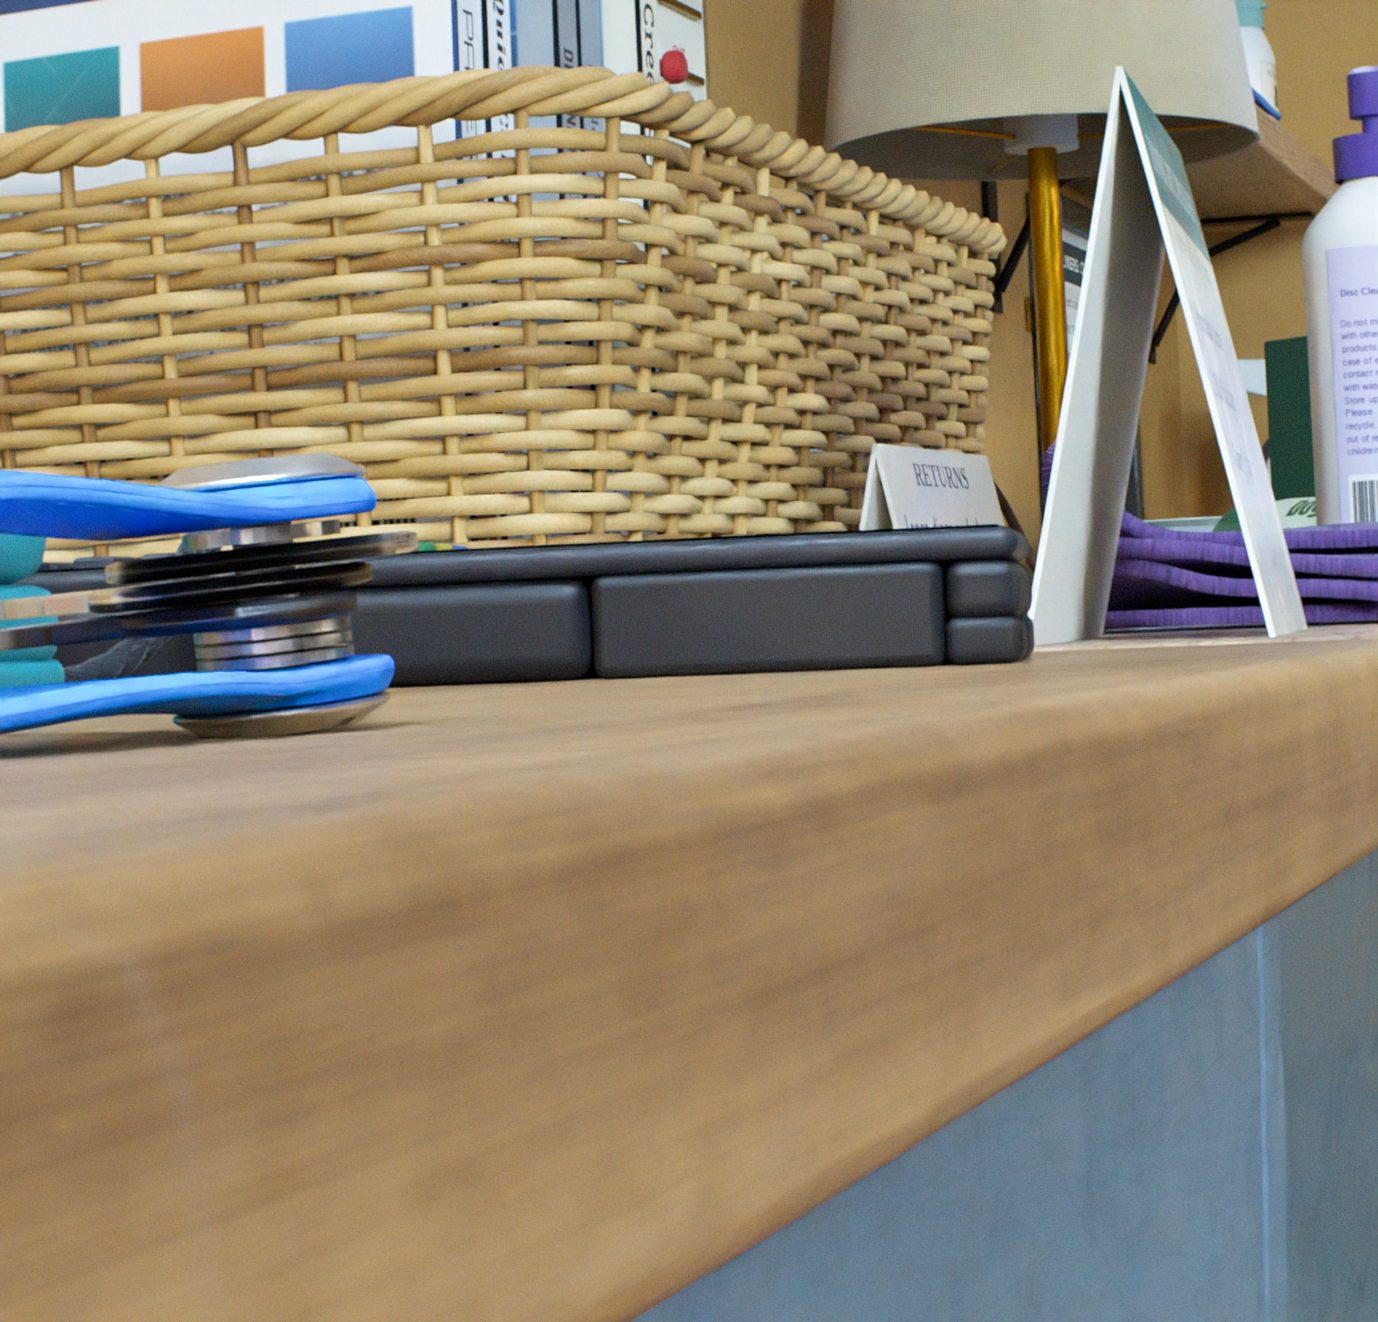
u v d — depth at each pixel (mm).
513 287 649
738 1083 169
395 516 665
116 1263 107
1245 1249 478
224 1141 115
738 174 710
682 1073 161
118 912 109
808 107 1647
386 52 693
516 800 147
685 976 162
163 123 666
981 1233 328
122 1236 108
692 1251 162
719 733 206
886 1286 295
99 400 688
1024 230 1985
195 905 115
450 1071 134
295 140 661
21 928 103
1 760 210
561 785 154
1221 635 658
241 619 233
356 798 142
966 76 1466
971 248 915
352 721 245
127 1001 109
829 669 428
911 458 746
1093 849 253
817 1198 184
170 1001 112
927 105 1476
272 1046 119
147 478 716
